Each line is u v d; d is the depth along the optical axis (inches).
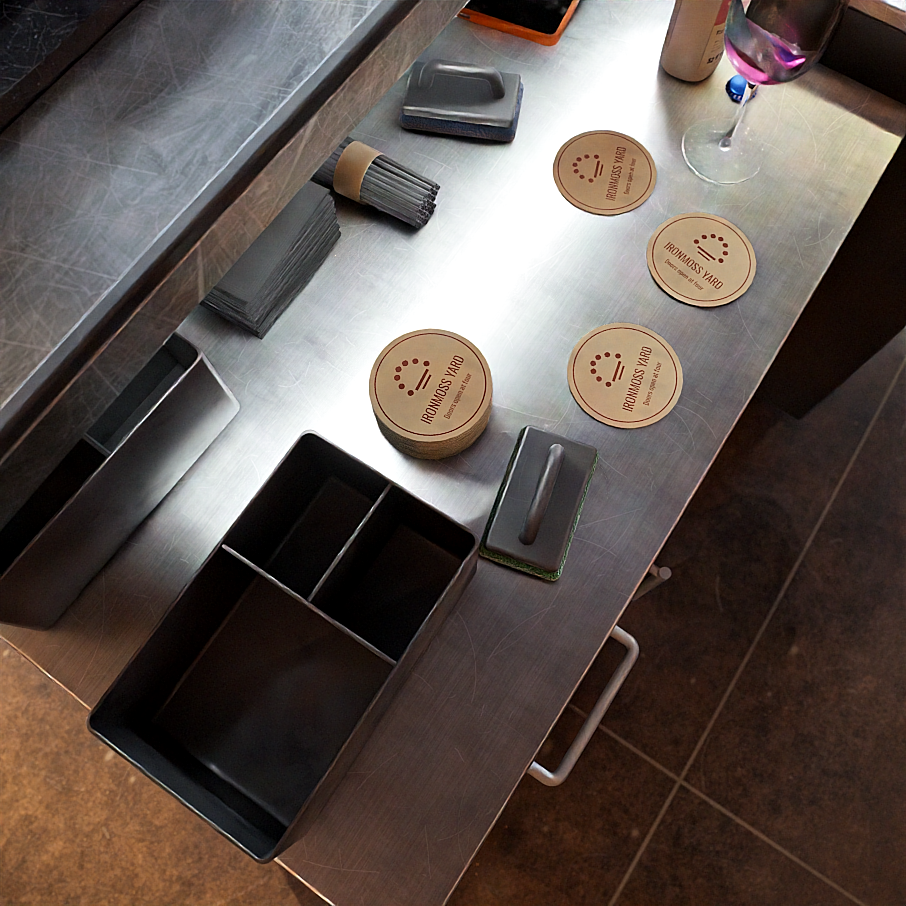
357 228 28.08
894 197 35.13
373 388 24.21
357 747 20.82
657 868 48.45
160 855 49.00
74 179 15.78
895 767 50.18
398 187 26.79
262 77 16.59
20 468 14.32
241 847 17.76
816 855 48.55
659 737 51.01
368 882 21.16
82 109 16.38
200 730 22.36
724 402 25.69
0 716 51.86
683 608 53.75
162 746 21.06
